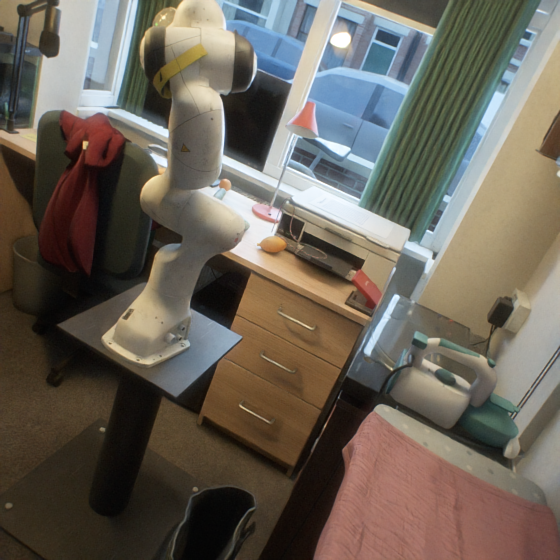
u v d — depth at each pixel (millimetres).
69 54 2082
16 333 2061
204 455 1850
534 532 781
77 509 1490
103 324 1240
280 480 1872
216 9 987
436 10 1903
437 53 1845
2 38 1823
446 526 728
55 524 1429
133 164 1447
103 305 1308
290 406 1771
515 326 1468
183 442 1869
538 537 774
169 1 2123
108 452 1405
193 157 980
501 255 1623
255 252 1715
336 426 1216
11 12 1953
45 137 1527
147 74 949
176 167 1009
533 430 1080
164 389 1115
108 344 1169
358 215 1872
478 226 1620
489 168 1568
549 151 1300
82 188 1515
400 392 961
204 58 930
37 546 1360
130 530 1490
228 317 1898
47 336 2110
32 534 1383
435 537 703
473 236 1634
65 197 1512
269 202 2425
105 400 1915
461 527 737
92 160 1420
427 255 2173
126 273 1625
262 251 1744
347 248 1735
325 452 1249
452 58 1834
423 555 669
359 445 810
